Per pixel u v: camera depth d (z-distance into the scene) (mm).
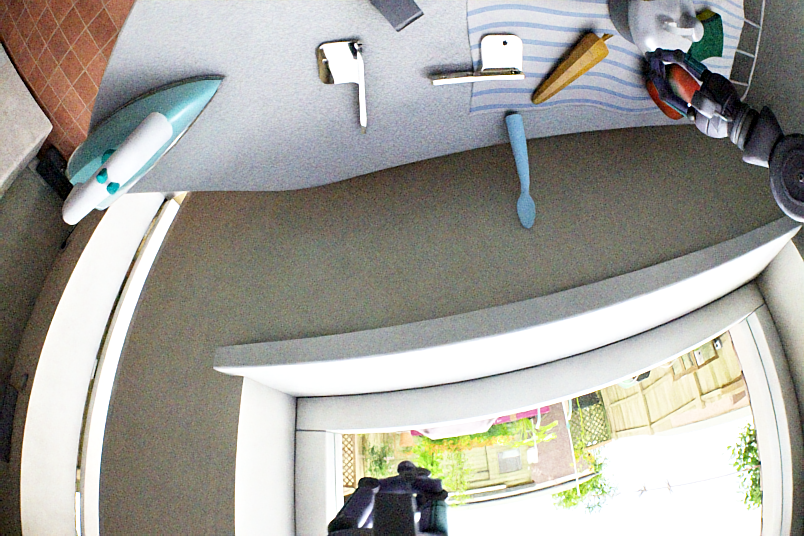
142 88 246
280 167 374
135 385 360
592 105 298
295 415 409
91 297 874
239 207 549
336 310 346
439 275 335
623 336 318
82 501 447
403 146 362
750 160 92
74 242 1040
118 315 965
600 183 343
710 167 288
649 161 337
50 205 1088
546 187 365
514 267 313
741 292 265
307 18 226
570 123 326
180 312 425
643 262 262
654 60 154
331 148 358
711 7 122
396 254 370
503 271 315
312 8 218
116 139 227
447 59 270
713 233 237
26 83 570
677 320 306
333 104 310
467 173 421
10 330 697
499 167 412
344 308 345
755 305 237
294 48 251
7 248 743
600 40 205
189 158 342
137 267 1126
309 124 328
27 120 632
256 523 242
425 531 94
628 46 221
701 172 291
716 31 133
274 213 497
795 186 53
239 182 387
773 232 163
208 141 327
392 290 341
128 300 1039
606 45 207
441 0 217
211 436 284
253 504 253
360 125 335
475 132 346
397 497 80
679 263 216
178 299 446
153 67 230
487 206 375
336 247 406
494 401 348
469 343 254
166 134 236
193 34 214
